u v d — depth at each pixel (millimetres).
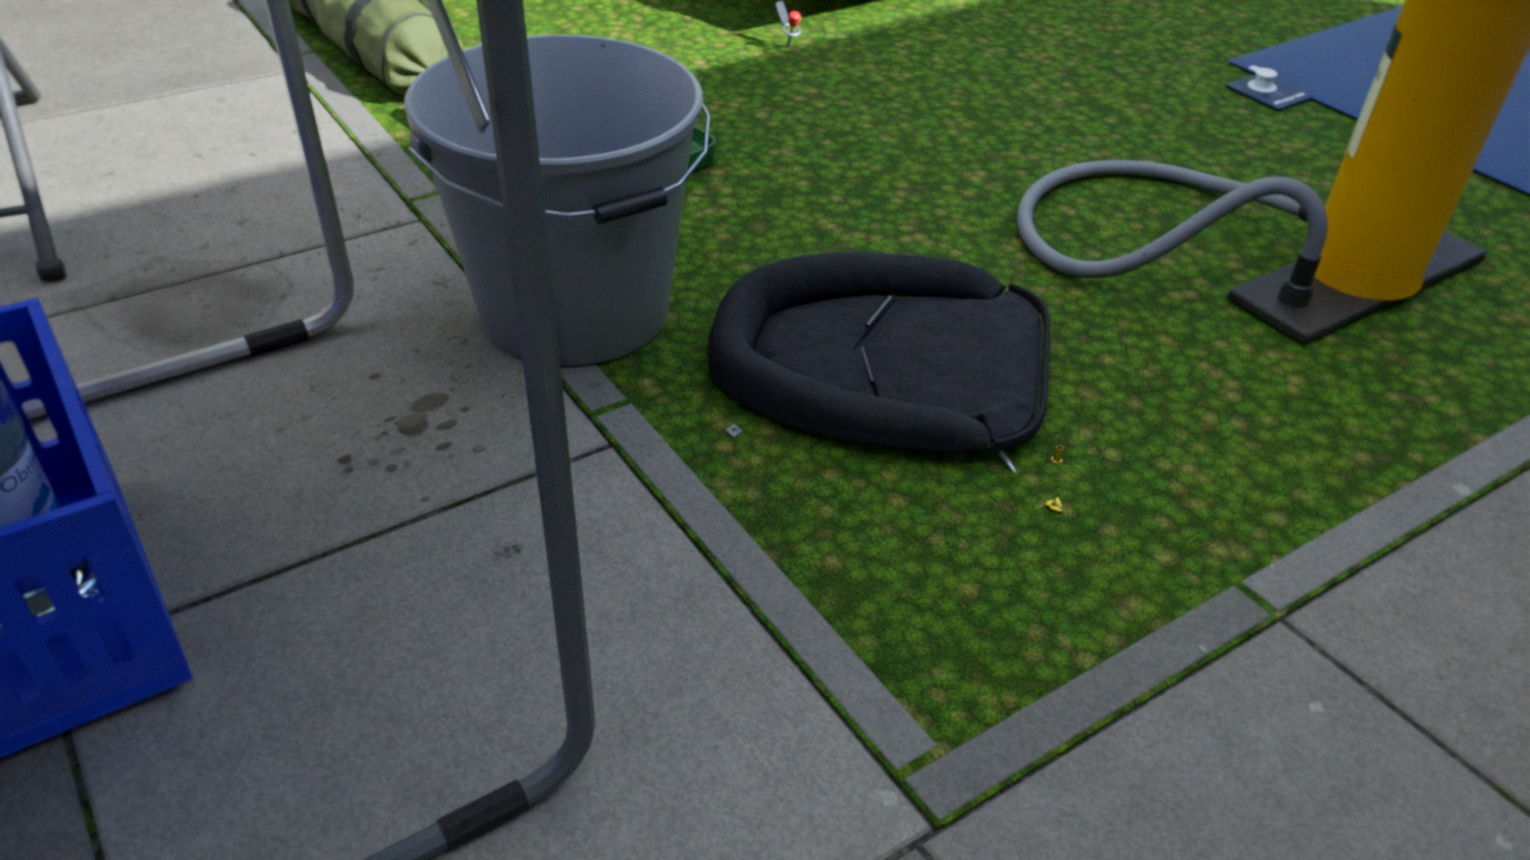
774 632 1006
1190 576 1072
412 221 1494
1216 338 1356
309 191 1537
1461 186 1322
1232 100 1837
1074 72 1900
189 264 1399
